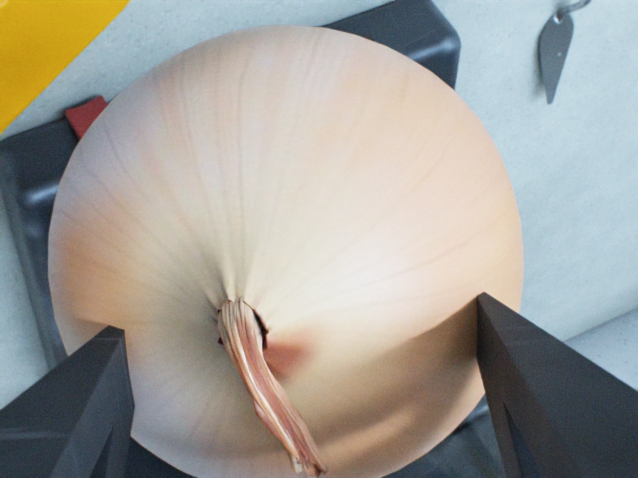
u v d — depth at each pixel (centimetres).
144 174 19.4
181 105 19.7
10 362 64.3
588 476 15.1
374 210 18.9
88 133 21.0
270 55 20.0
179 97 19.8
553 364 17.7
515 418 18.2
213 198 18.9
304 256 18.5
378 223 18.9
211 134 19.2
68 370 18.4
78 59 51.7
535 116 70.7
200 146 19.2
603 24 67.3
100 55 52.1
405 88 20.1
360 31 56.4
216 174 18.9
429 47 56.1
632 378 93.3
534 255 82.4
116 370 19.1
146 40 52.7
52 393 17.8
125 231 19.4
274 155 18.9
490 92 67.0
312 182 18.8
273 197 18.7
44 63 44.5
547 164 75.0
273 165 18.8
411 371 19.5
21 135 52.6
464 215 19.7
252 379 17.3
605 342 95.0
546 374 17.4
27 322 62.6
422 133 19.7
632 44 70.0
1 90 43.9
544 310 89.0
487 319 19.3
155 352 19.4
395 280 19.0
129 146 19.8
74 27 44.4
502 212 20.6
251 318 17.8
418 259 19.1
